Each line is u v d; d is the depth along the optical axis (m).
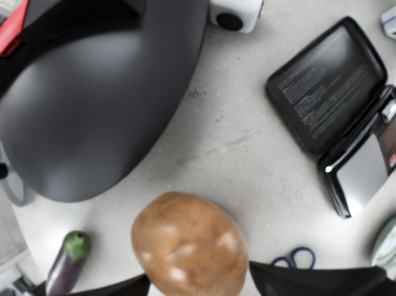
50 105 0.082
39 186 0.109
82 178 0.095
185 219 0.070
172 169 0.127
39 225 0.184
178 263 0.063
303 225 0.112
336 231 0.106
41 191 0.112
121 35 0.071
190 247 0.065
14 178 0.173
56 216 0.168
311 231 0.111
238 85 0.109
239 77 0.108
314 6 0.085
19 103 0.087
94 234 0.156
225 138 0.116
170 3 0.069
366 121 0.080
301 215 0.112
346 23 0.078
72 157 0.090
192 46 0.075
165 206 0.078
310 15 0.088
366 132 0.084
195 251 0.064
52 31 0.066
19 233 0.844
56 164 0.094
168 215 0.072
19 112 0.089
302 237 0.114
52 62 0.076
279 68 0.092
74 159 0.090
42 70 0.077
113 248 0.153
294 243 0.116
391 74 0.074
